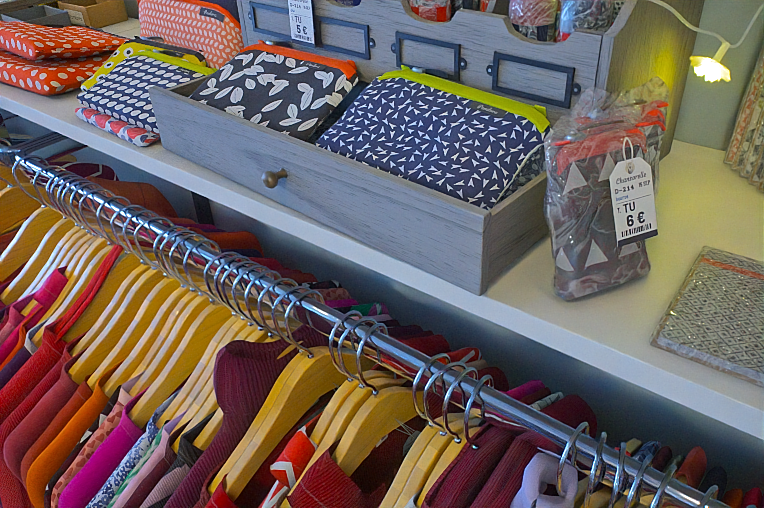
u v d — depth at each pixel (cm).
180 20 69.6
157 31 72.8
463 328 91.6
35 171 86.4
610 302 40.1
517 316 40.1
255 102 55.0
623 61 41.8
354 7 52.9
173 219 109.2
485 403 49.4
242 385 61.7
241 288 65.4
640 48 43.2
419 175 43.1
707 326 36.9
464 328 91.5
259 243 106.1
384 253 45.6
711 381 34.3
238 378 60.9
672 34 46.7
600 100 42.0
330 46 56.5
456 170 42.5
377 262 46.4
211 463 62.6
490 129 44.0
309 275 96.1
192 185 57.8
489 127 44.2
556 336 38.9
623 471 43.6
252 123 50.3
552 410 67.9
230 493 61.1
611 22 44.6
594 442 45.1
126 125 63.7
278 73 56.8
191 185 58.0
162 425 67.4
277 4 59.1
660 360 35.8
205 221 121.2
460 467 53.2
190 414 66.3
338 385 69.0
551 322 38.8
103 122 65.0
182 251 69.8
